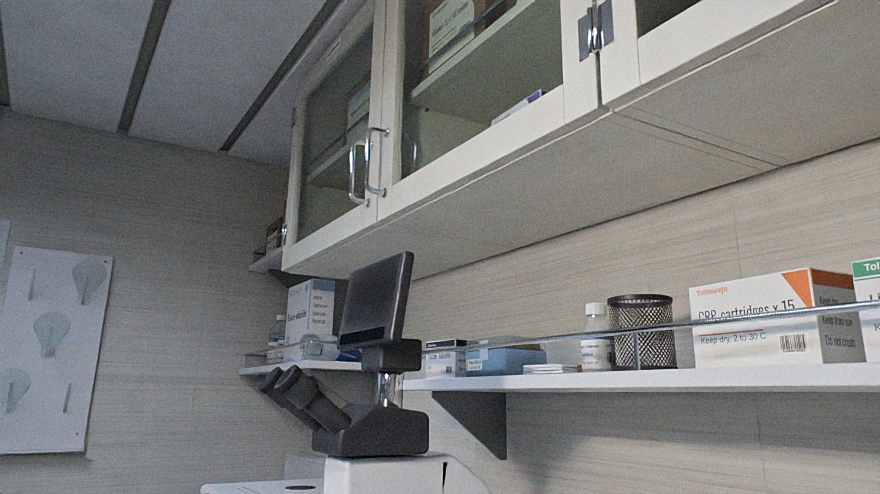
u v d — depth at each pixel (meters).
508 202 0.962
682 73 0.584
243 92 1.747
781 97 0.623
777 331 0.612
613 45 0.647
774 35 0.520
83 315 1.862
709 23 0.549
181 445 1.941
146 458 1.887
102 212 1.968
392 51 1.136
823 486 0.716
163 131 2.013
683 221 0.929
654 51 0.598
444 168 0.910
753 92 0.614
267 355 2.054
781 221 0.802
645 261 0.979
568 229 1.106
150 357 1.949
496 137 0.806
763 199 0.828
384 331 0.751
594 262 1.072
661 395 0.917
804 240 0.774
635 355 0.708
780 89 0.608
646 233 0.985
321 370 1.627
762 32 0.519
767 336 0.620
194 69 1.630
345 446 0.717
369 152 1.066
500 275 1.297
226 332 2.080
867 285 0.555
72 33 1.481
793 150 0.751
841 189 0.746
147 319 1.968
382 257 1.346
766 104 0.638
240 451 2.024
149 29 1.490
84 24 1.444
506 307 1.264
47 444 1.723
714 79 0.590
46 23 1.444
